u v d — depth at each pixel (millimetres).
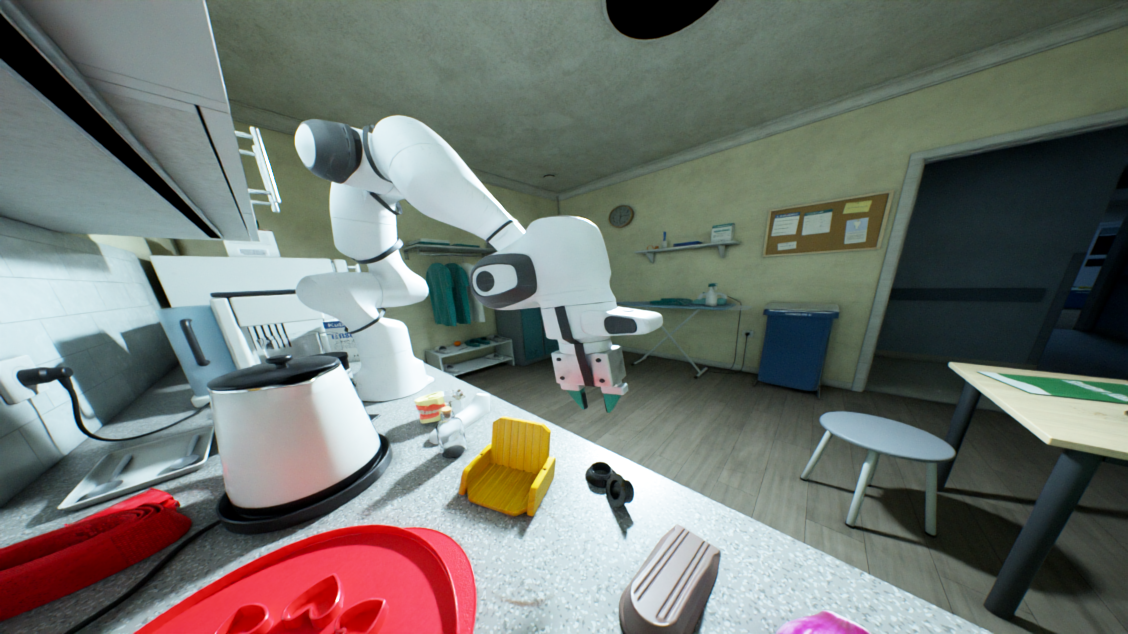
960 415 1057
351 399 368
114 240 881
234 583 245
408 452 430
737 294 2482
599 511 308
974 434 1511
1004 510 1044
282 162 1799
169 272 1041
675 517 296
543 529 288
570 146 2276
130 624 220
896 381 2237
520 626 208
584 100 1692
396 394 632
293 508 310
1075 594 775
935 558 885
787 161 2057
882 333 2811
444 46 1265
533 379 2613
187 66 185
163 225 608
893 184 1751
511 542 276
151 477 393
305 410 311
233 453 292
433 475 376
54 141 267
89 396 551
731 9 1143
